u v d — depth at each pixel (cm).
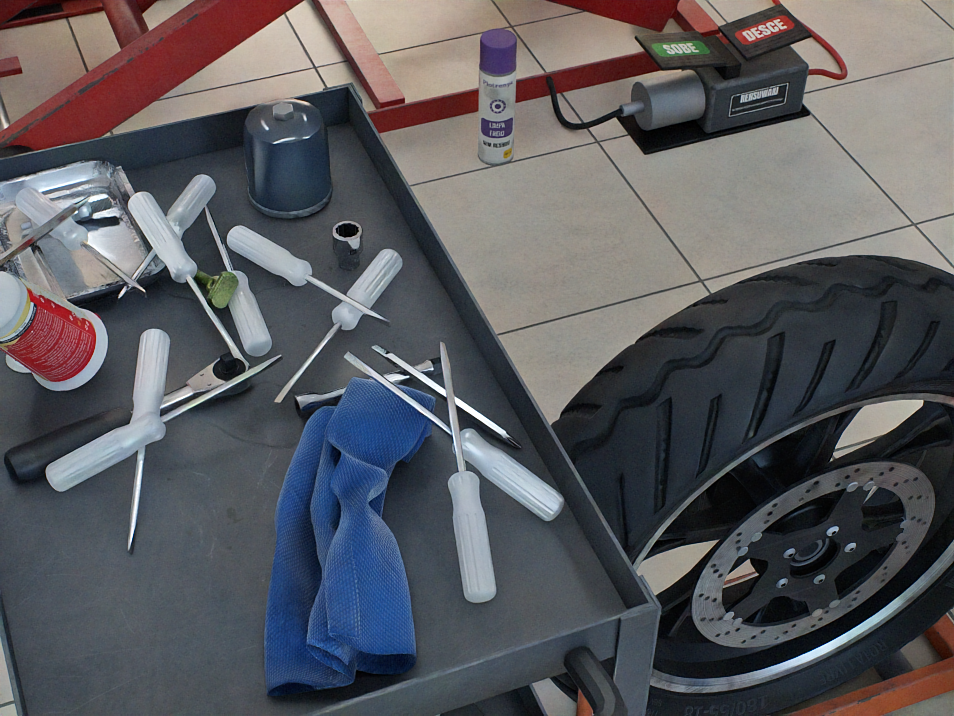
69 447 119.1
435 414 124.7
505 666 104.7
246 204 143.2
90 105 268.1
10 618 110.2
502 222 270.8
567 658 106.2
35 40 309.0
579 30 313.9
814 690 193.7
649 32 313.6
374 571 108.4
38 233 132.6
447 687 103.8
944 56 308.5
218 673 107.1
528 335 250.7
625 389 157.3
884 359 153.5
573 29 314.1
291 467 114.5
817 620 184.2
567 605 111.5
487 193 276.5
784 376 151.8
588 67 296.6
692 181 279.5
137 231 139.5
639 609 106.4
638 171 281.4
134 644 108.7
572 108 295.2
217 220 141.6
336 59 305.6
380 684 106.6
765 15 287.1
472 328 130.4
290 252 138.5
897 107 296.2
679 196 276.4
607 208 273.8
